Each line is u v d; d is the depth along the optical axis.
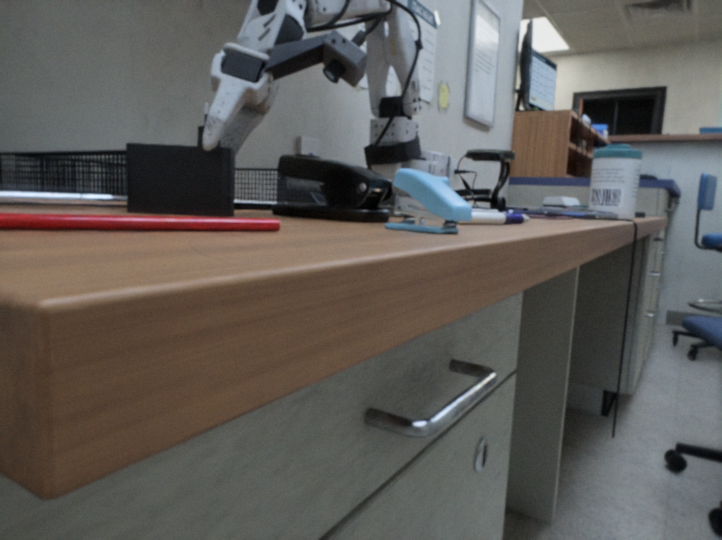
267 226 0.277
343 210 0.446
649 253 1.913
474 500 0.413
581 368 1.982
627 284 1.873
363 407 0.248
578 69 6.304
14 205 0.487
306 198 0.951
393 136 0.614
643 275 1.845
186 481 0.161
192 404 0.120
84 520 0.133
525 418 1.287
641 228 1.108
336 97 1.323
